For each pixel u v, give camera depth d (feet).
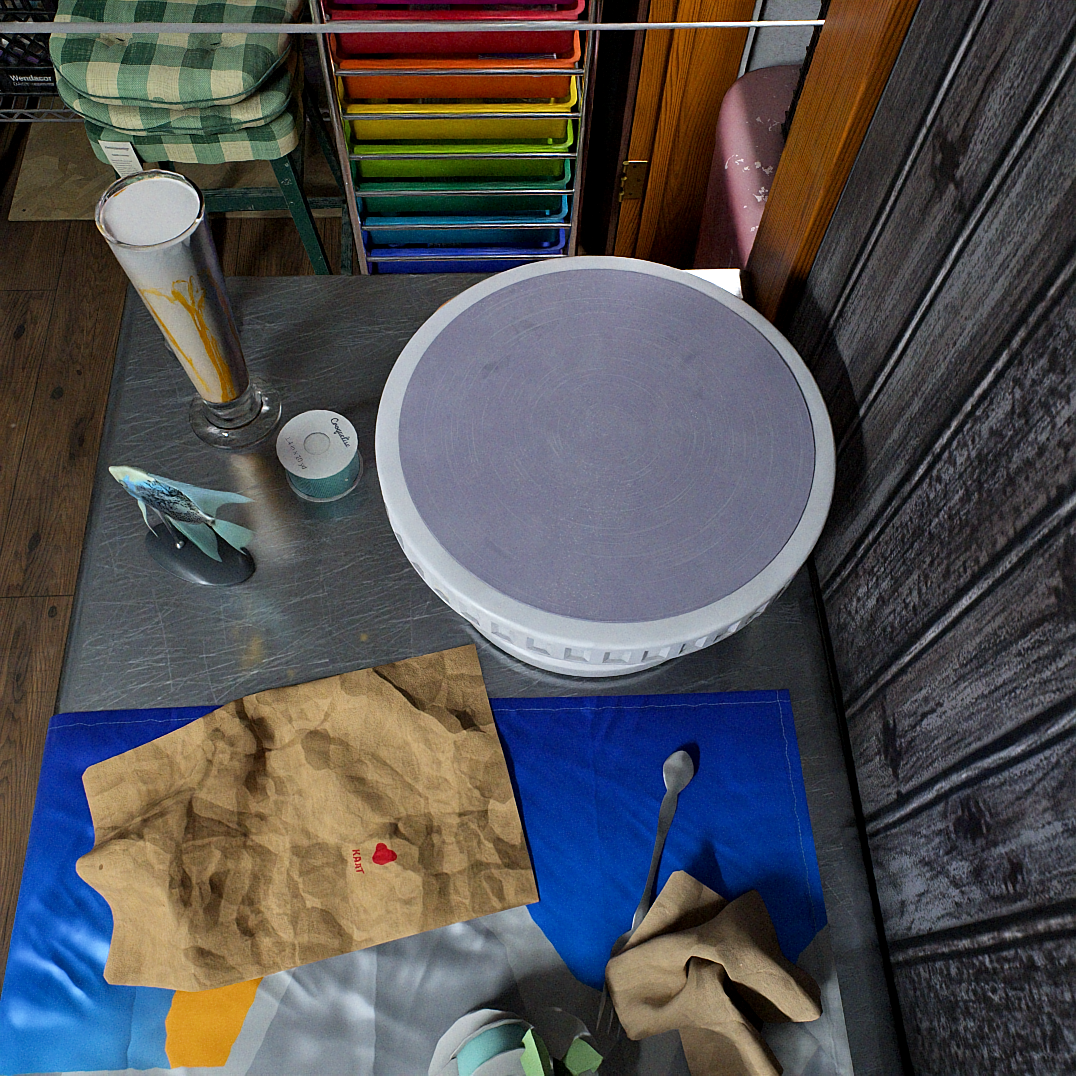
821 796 2.414
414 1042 2.139
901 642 2.200
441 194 5.264
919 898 2.133
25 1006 2.141
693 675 2.541
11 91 6.266
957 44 1.864
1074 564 1.539
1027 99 1.642
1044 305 1.609
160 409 2.839
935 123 1.963
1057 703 1.596
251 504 2.713
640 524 2.129
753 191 4.797
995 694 1.789
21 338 6.483
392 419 2.229
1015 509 1.708
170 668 2.496
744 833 2.365
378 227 5.460
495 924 2.252
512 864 2.304
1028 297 1.656
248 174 7.184
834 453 2.238
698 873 2.318
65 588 5.709
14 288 6.664
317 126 5.968
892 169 2.165
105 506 2.693
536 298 2.396
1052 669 1.607
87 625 2.538
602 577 2.070
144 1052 2.111
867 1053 2.166
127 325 2.973
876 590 2.340
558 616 2.031
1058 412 1.574
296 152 5.343
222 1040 2.127
